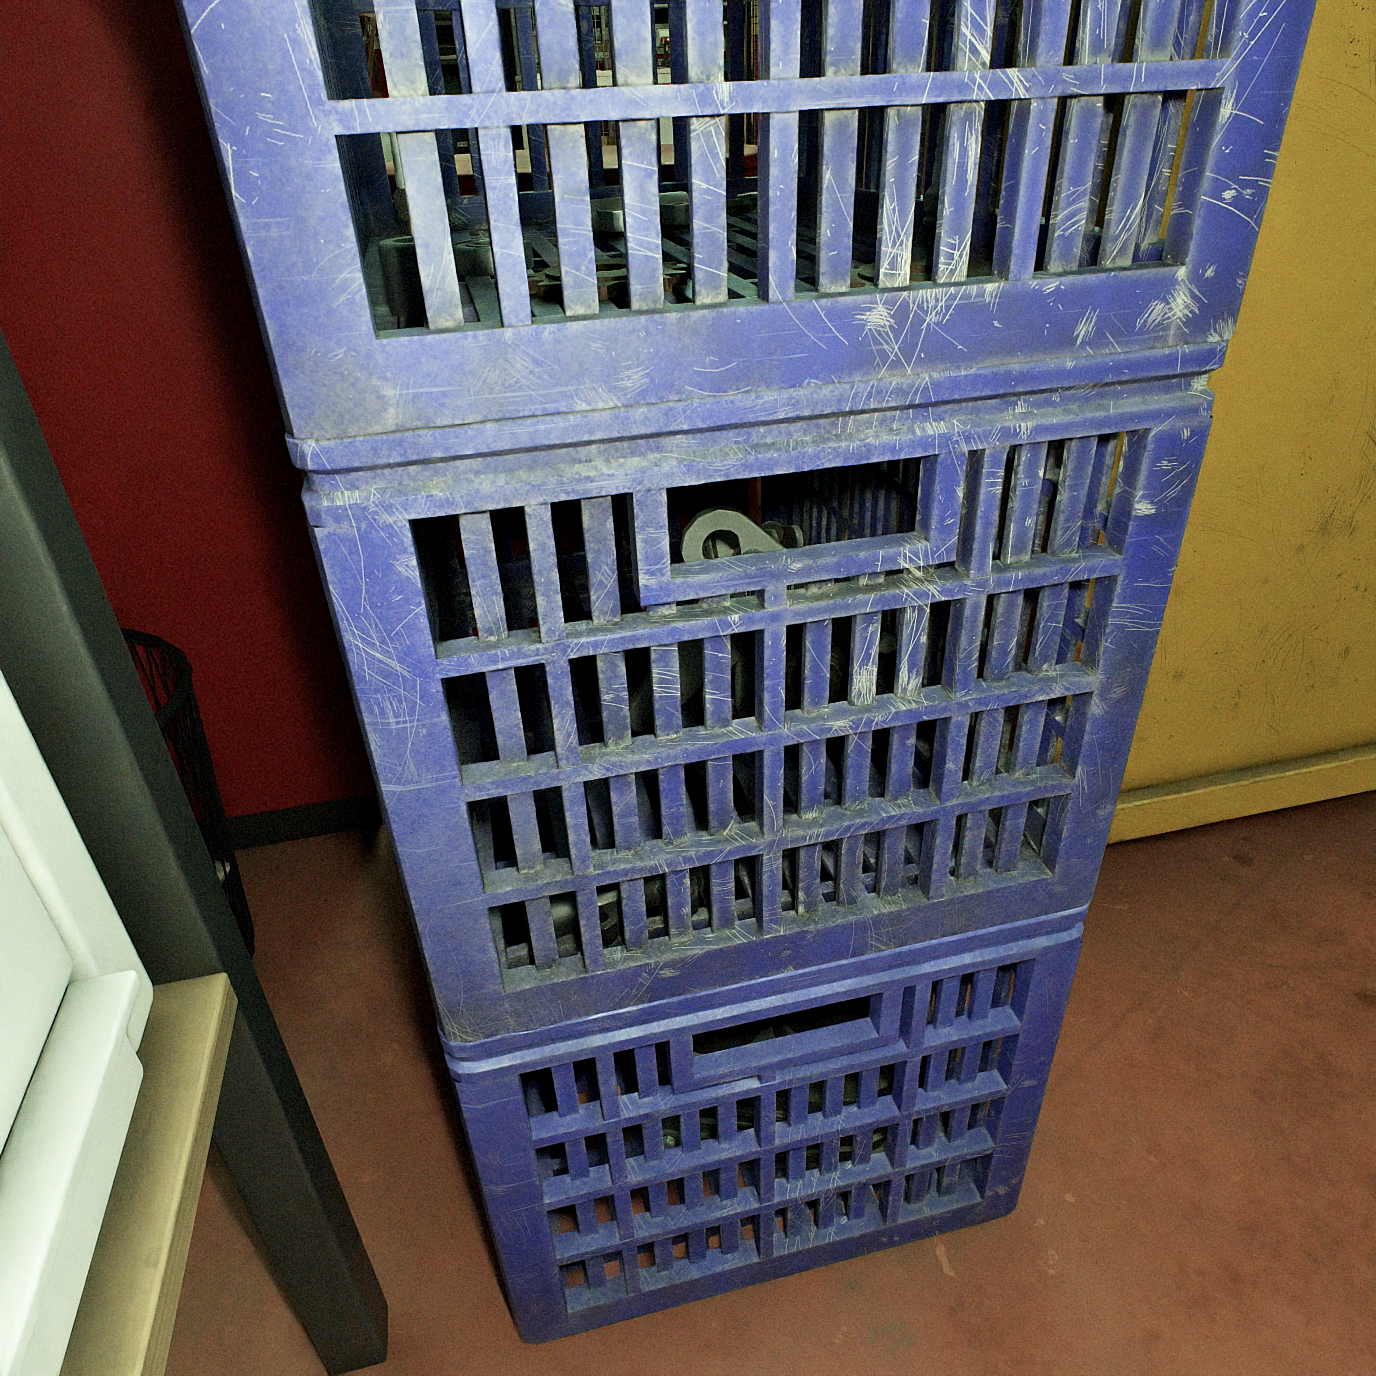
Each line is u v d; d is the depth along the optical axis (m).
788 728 0.408
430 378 0.303
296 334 0.287
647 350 0.314
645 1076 0.515
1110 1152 0.713
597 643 0.365
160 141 0.707
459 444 0.315
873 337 0.331
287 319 0.285
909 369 0.340
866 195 0.627
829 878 0.947
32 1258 0.254
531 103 0.272
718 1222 0.587
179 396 0.795
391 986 0.874
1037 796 0.464
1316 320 0.674
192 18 0.247
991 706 0.428
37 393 0.771
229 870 0.939
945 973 0.514
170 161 0.714
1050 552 0.406
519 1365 0.609
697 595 0.365
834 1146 0.590
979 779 0.462
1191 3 0.349
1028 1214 0.676
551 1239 0.556
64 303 0.744
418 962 0.897
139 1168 0.345
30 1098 0.295
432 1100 0.773
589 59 0.682
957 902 0.490
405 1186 0.713
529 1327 0.600
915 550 0.377
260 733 0.967
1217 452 0.711
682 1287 0.616
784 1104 0.657
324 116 0.262
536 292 0.466
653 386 0.321
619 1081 0.764
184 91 0.695
